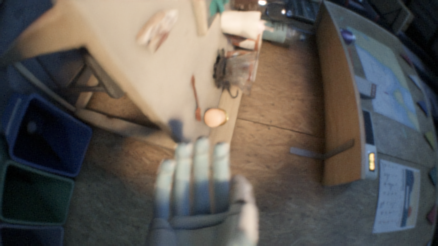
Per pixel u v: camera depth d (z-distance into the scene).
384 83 0.566
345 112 0.393
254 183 0.483
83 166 0.553
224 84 0.419
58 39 0.108
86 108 0.666
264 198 0.462
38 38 0.105
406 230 0.278
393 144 0.450
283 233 0.412
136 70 0.137
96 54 0.106
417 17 0.822
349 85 0.380
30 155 0.329
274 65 0.646
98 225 0.459
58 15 0.077
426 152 0.378
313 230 0.400
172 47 0.188
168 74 0.197
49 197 0.443
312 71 0.622
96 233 0.446
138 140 0.538
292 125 0.541
